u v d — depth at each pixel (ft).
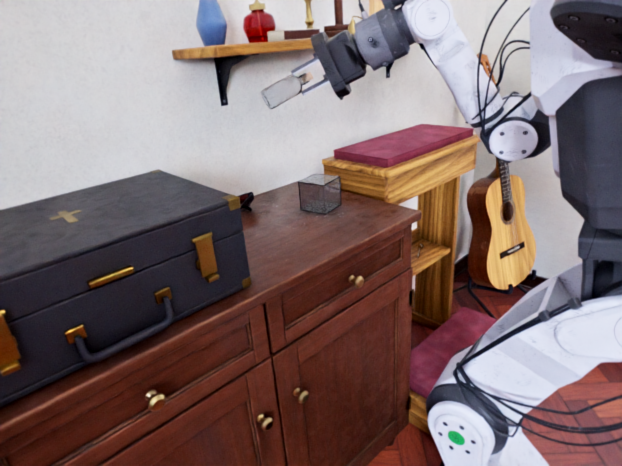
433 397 2.488
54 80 2.741
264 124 3.952
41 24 2.620
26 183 2.775
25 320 1.708
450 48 2.540
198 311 2.299
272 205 3.749
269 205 3.754
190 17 3.241
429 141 4.334
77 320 1.851
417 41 2.395
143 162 3.270
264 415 2.748
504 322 2.442
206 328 2.218
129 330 2.031
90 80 2.883
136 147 3.205
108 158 3.087
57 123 2.812
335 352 3.178
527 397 2.180
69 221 2.103
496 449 2.345
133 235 1.931
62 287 1.775
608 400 1.922
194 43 3.312
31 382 1.781
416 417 4.577
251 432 2.758
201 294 2.264
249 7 3.288
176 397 2.246
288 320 2.737
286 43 3.109
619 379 5.035
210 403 2.418
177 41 3.219
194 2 3.233
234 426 2.637
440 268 5.715
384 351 3.669
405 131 4.872
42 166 2.814
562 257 6.433
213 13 3.026
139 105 3.145
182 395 2.268
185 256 2.141
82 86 2.859
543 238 6.554
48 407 1.757
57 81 2.753
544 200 6.360
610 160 1.441
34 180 2.802
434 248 5.505
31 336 1.738
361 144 4.424
